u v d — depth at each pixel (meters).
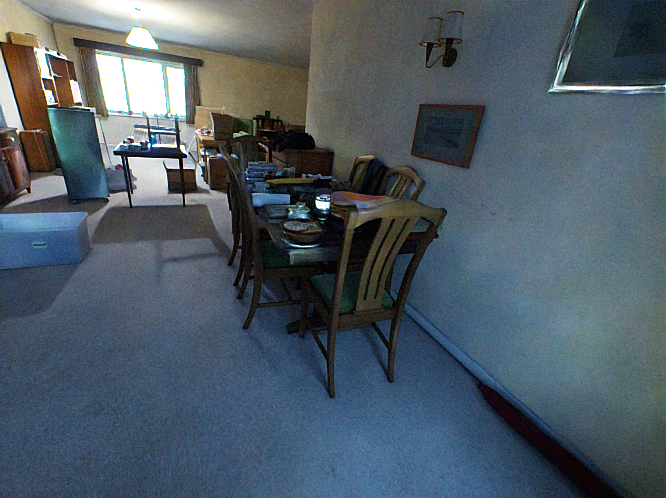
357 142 2.758
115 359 1.616
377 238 1.251
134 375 1.538
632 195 1.101
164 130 7.467
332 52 3.036
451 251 1.881
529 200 1.430
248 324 1.937
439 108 1.840
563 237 1.314
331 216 1.681
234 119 7.068
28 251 2.278
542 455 1.383
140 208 3.780
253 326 1.980
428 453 1.334
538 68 1.346
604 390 1.228
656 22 0.997
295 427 1.377
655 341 1.079
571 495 1.239
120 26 6.025
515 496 1.212
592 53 1.156
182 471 1.166
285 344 1.859
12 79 4.490
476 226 1.703
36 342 1.664
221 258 2.797
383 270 1.429
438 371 1.791
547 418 1.442
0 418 1.273
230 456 1.234
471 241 1.742
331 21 3.000
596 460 1.274
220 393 1.496
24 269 2.291
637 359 1.127
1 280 2.137
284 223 1.425
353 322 1.509
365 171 2.502
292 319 2.090
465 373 1.800
